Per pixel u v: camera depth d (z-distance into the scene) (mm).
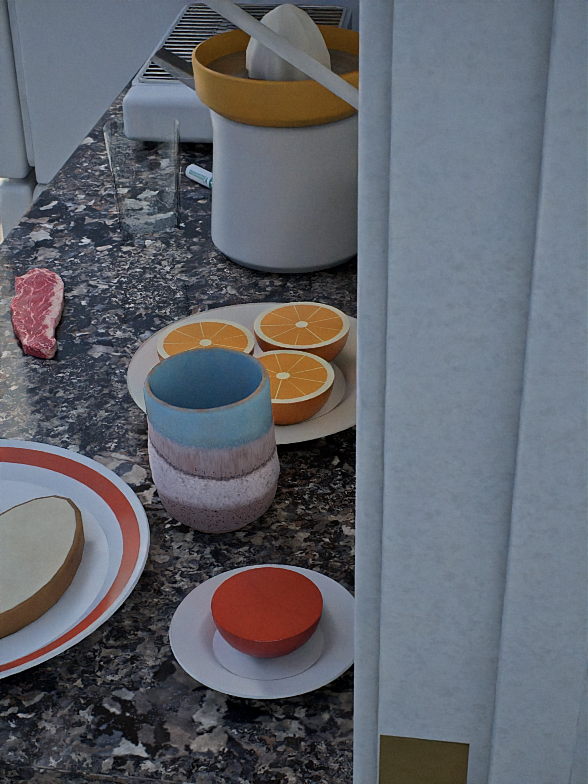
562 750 482
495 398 421
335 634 744
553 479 421
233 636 714
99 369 1016
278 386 918
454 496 443
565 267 381
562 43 348
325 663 723
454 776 512
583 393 402
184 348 965
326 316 1002
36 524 818
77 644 757
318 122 1065
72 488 869
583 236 376
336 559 818
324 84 611
